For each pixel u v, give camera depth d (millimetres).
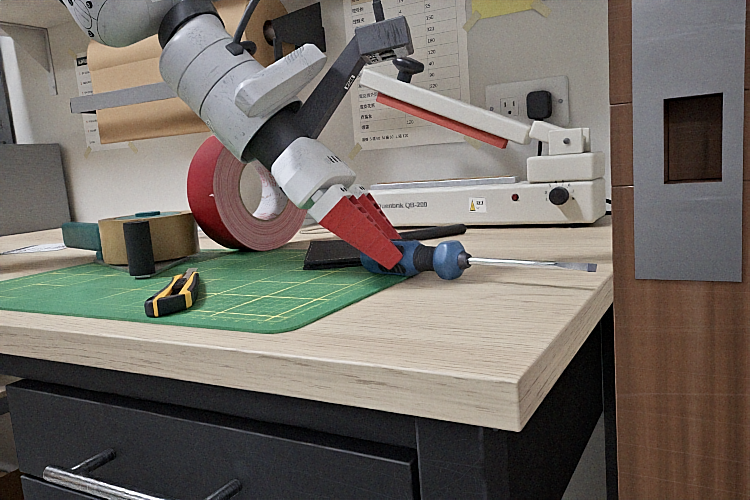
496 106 921
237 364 362
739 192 214
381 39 500
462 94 949
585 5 845
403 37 497
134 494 413
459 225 772
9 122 1530
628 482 251
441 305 424
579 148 745
